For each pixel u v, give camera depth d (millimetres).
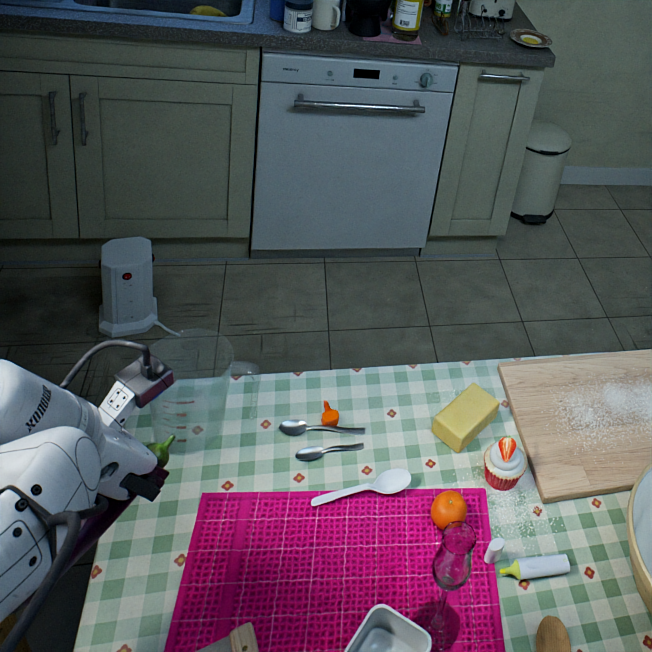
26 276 2315
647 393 1363
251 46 2160
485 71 2390
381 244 2603
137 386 776
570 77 3200
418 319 2488
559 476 1170
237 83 2201
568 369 1377
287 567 982
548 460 1193
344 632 927
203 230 2401
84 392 1997
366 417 1218
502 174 2617
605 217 3270
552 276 2832
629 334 2629
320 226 2500
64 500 556
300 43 2153
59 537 542
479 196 2645
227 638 887
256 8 2267
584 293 2780
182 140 2246
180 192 2325
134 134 2197
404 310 2512
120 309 2150
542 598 1016
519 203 3090
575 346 2522
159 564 957
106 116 2149
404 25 2235
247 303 2399
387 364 2290
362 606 958
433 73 2339
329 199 2460
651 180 3579
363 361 2282
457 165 2548
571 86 3223
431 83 2328
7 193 2177
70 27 1963
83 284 2332
